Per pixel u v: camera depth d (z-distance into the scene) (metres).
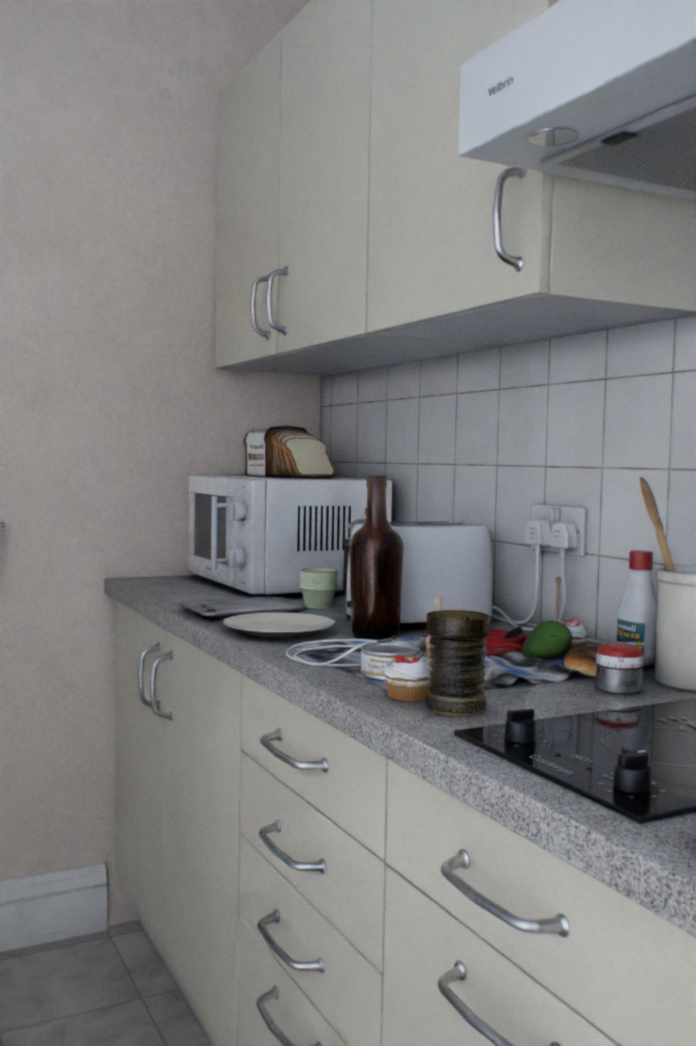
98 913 2.434
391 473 2.288
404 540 1.713
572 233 1.311
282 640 1.621
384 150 1.665
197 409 2.483
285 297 2.060
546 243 1.294
